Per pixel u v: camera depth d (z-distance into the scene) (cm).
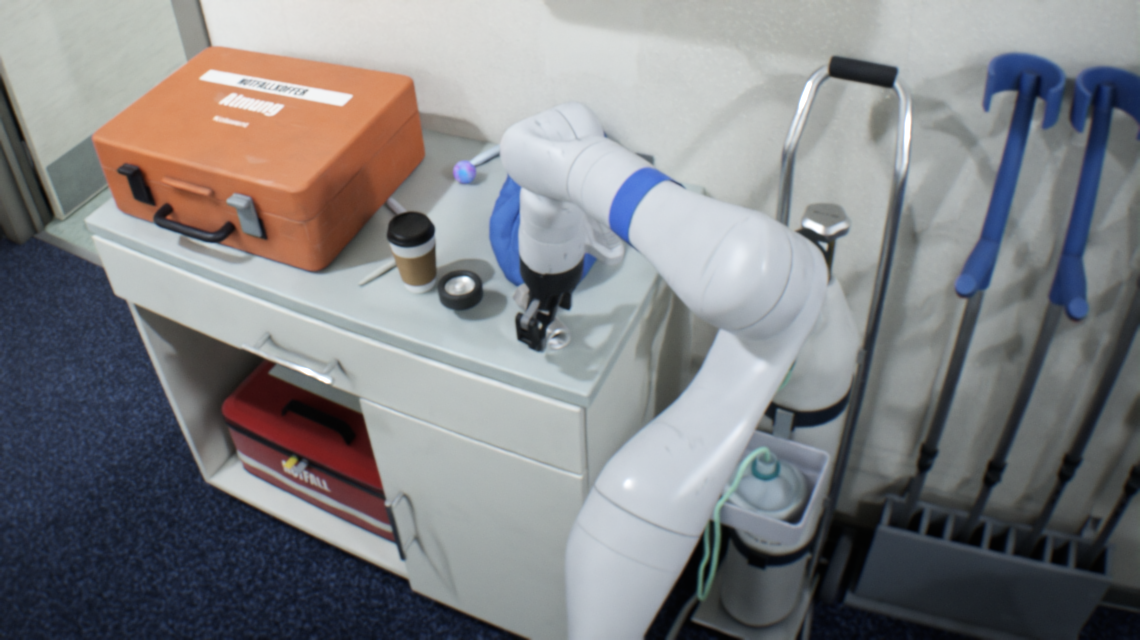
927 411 141.7
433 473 139.6
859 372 128.0
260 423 181.8
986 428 136.6
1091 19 101.4
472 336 124.5
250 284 140.2
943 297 130.8
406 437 138.2
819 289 67.6
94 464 210.3
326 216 137.8
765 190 139.6
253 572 180.7
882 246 117.0
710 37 132.6
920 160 123.3
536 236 103.6
